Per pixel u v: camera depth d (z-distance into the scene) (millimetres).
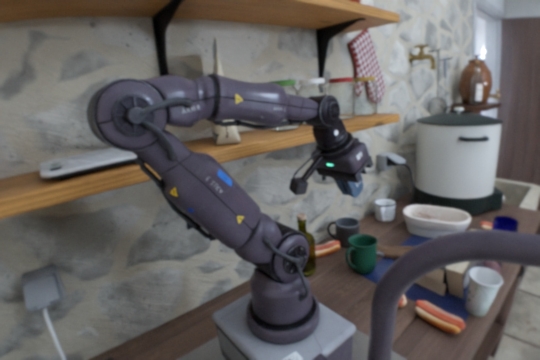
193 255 805
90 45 558
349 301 809
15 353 548
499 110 2523
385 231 1181
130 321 720
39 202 390
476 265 762
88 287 641
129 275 700
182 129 720
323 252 1027
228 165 824
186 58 692
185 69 696
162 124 293
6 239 520
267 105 383
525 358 1349
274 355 438
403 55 1305
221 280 882
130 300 711
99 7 502
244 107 363
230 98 347
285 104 402
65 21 519
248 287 909
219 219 359
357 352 623
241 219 379
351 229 1050
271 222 420
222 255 868
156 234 727
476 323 670
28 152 524
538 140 2324
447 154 1176
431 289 809
